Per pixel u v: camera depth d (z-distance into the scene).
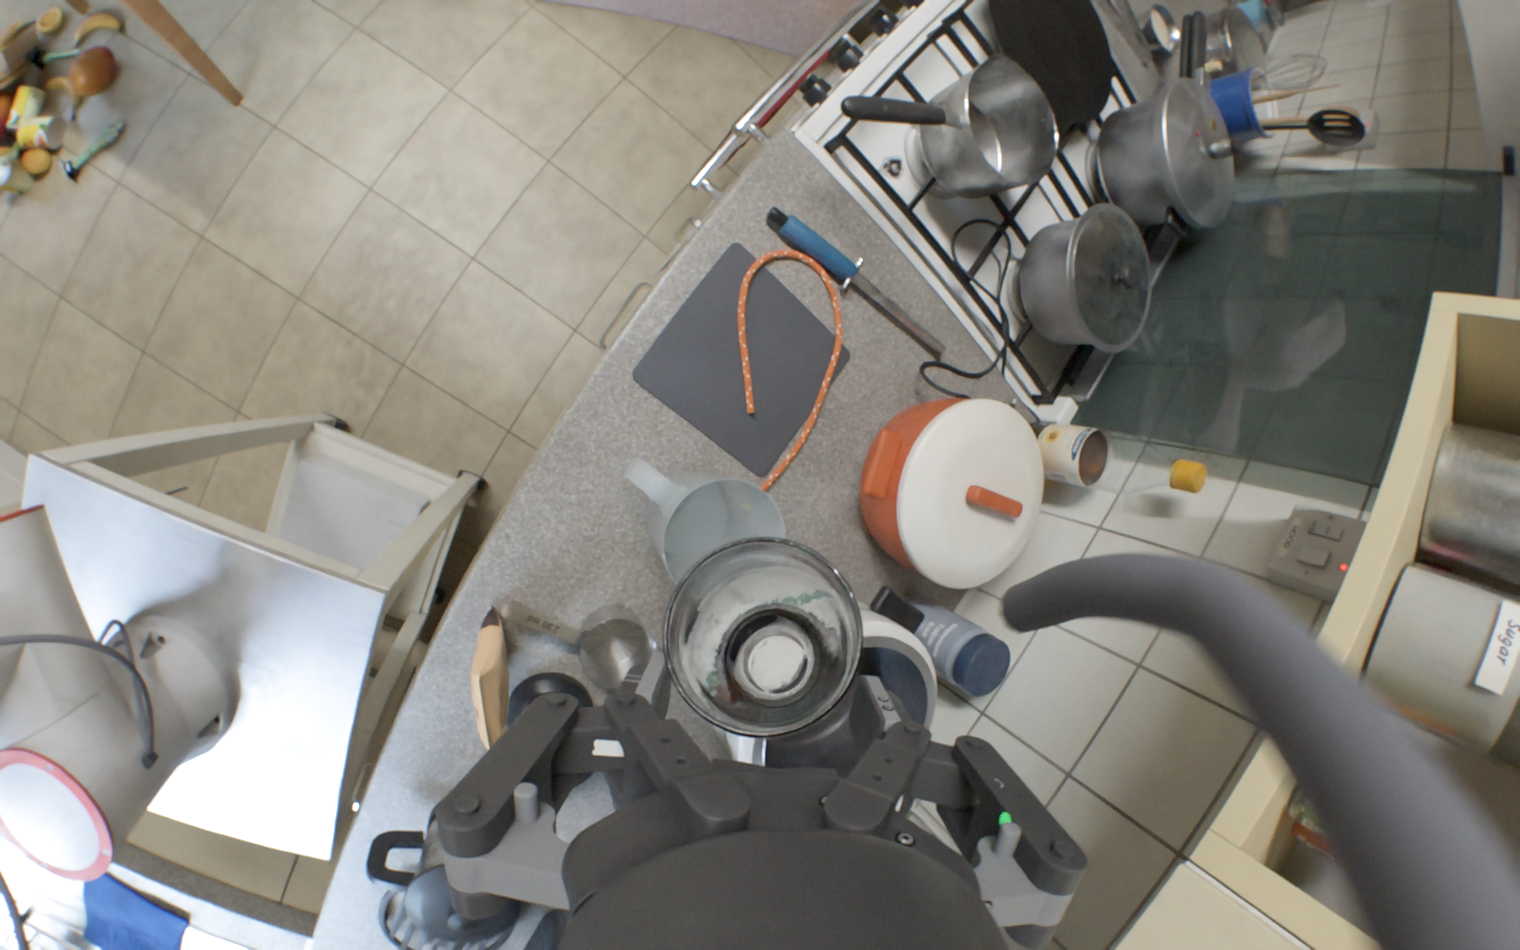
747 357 0.545
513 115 0.972
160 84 0.543
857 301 0.585
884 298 0.579
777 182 0.501
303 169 0.807
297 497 0.815
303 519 0.831
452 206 0.995
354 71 0.769
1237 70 0.645
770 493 0.618
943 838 0.625
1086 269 0.572
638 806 0.106
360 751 0.627
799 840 0.067
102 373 0.710
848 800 0.106
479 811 0.092
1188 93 0.513
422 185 0.947
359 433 1.069
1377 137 0.514
